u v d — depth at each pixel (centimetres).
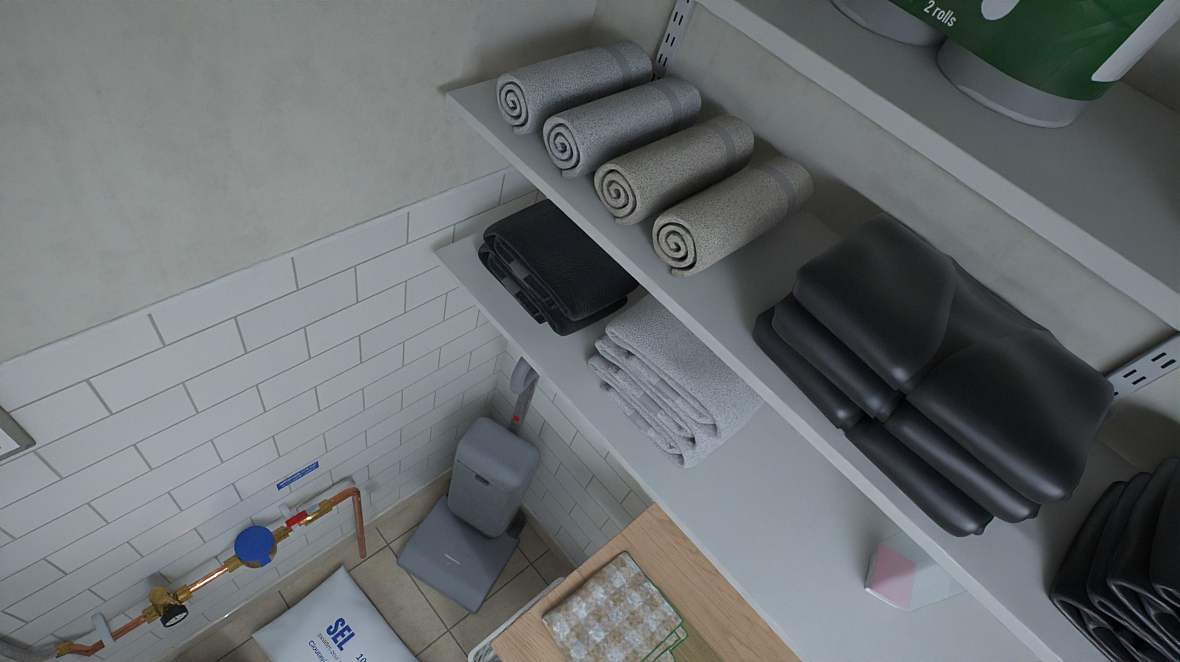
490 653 190.8
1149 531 54.4
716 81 88.5
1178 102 54.8
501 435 162.6
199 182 74.8
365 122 85.0
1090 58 41.8
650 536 128.9
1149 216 41.9
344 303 110.4
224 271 87.3
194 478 118.2
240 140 74.5
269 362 108.2
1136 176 45.1
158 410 98.2
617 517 168.3
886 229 67.6
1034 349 60.4
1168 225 41.7
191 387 99.5
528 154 80.4
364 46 76.4
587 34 102.0
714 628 120.3
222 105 69.8
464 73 90.5
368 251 104.5
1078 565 57.7
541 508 204.8
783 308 61.7
